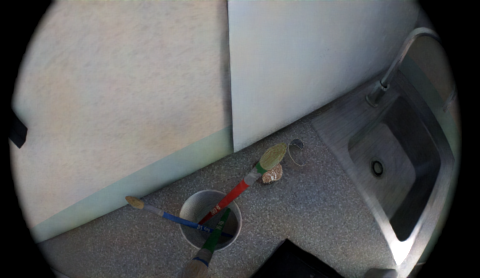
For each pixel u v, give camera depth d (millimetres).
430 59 392
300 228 331
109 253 291
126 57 138
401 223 370
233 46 181
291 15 176
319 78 333
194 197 268
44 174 157
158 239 320
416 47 444
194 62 186
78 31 89
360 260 279
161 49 153
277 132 437
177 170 363
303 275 263
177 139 281
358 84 500
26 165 120
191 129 280
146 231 327
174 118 240
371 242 296
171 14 129
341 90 454
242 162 402
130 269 280
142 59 150
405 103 514
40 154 134
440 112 433
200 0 131
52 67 91
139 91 176
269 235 327
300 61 258
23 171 118
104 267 271
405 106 519
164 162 314
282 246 312
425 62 430
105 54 122
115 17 103
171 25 138
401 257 251
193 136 298
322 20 202
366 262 273
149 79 172
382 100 491
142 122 213
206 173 391
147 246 311
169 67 174
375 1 199
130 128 209
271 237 325
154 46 146
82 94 134
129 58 141
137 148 245
